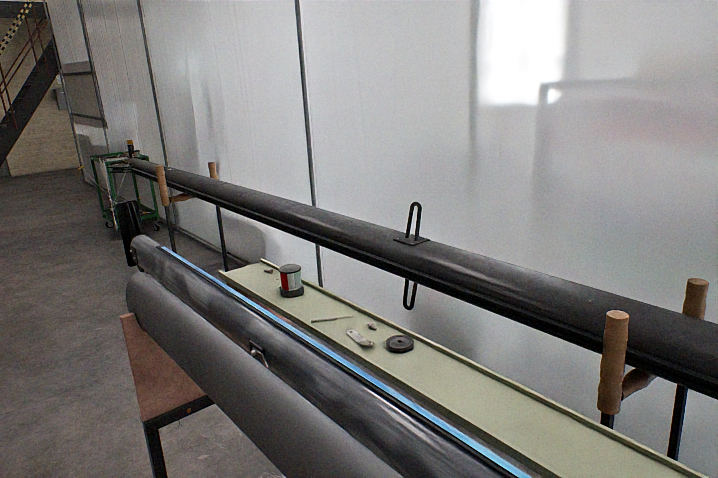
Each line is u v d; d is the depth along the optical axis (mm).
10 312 4380
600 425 1080
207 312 1715
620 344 1373
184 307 1554
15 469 2612
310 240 2617
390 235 2328
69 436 2825
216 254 5491
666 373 1383
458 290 1898
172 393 1909
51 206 7958
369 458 921
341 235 2468
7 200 8510
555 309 1646
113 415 2975
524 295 1736
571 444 1049
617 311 1390
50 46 9531
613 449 1031
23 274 5222
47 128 10807
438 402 1177
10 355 3694
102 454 2676
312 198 3822
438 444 968
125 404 3068
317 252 3948
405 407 1051
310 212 2773
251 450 2640
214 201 3481
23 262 5567
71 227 6779
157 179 4230
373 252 2283
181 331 1473
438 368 1328
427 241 2227
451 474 928
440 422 1002
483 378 1277
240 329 1528
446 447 957
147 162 4703
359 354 1388
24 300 4603
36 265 5456
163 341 1586
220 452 2638
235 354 1281
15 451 2738
